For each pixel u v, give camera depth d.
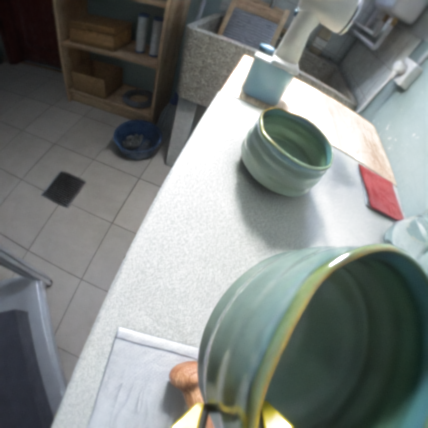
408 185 0.430
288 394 0.107
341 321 0.126
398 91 0.535
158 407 0.146
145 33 1.070
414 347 0.085
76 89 1.382
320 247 0.100
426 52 0.418
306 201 0.322
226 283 0.225
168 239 0.233
